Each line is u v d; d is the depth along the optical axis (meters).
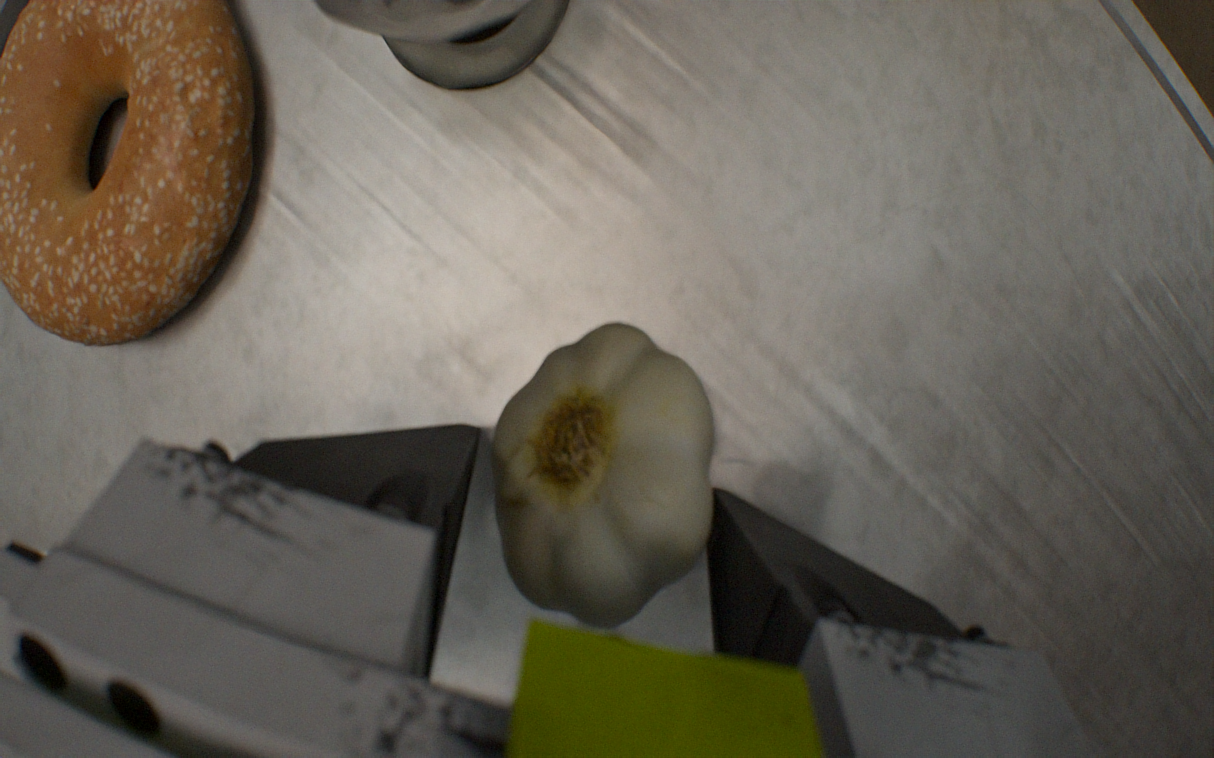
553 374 0.145
